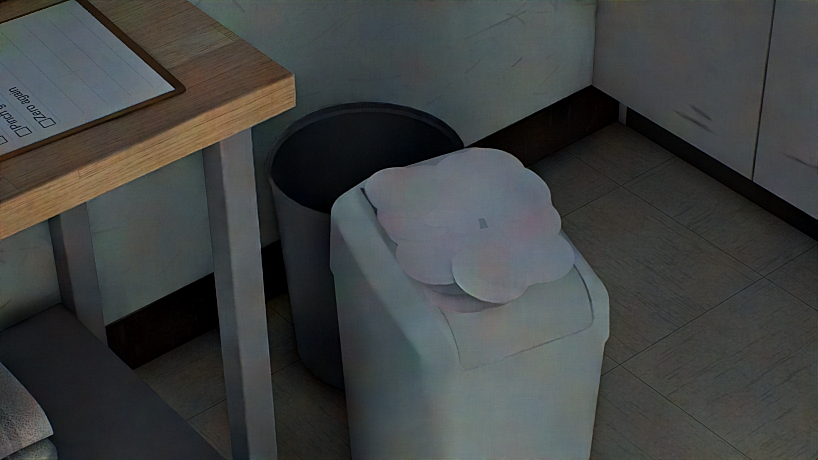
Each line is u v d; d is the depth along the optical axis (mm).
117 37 1871
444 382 2024
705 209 2885
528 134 2940
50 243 2394
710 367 2591
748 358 2605
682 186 2934
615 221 2864
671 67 2811
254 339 2032
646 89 2880
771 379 2569
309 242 2399
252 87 1799
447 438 2085
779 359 2602
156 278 2553
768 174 2735
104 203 2422
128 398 2265
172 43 1866
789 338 2638
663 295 2719
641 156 3001
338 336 2493
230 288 1977
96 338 2356
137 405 2255
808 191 2682
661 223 2858
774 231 2837
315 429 2503
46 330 2370
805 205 2699
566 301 2060
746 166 2767
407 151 2571
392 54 2649
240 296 1983
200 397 2557
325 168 2582
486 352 2029
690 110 2817
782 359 2602
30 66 1827
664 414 2516
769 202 2866
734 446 2465
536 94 2914
